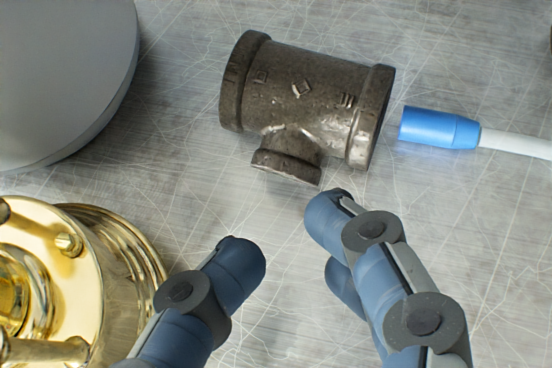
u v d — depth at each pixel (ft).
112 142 0.917
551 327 0.770
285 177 0.857
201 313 0.535
